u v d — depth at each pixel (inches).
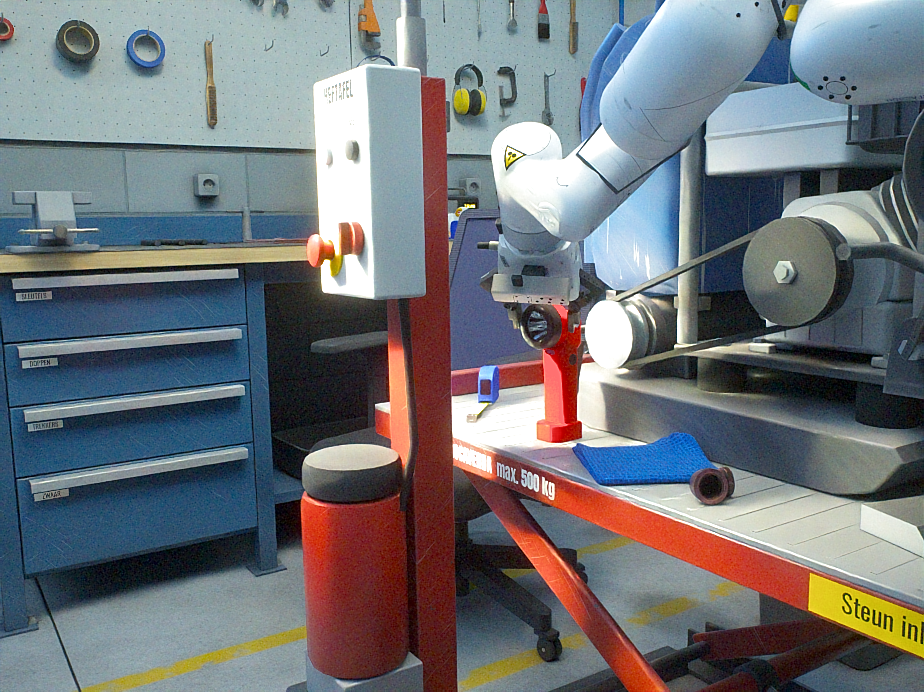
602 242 49.98
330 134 40.50
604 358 48.24
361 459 40.80
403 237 38.66
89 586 90.91
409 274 39.03
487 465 45.67
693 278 45.08
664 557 95.78
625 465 39.69
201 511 88.94
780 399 42.33
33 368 78.95
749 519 33.32
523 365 61.33
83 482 81.11
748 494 36.36
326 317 124.49
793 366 39.71
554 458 42.51
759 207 49.05
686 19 24.30
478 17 130.54
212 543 102.71
